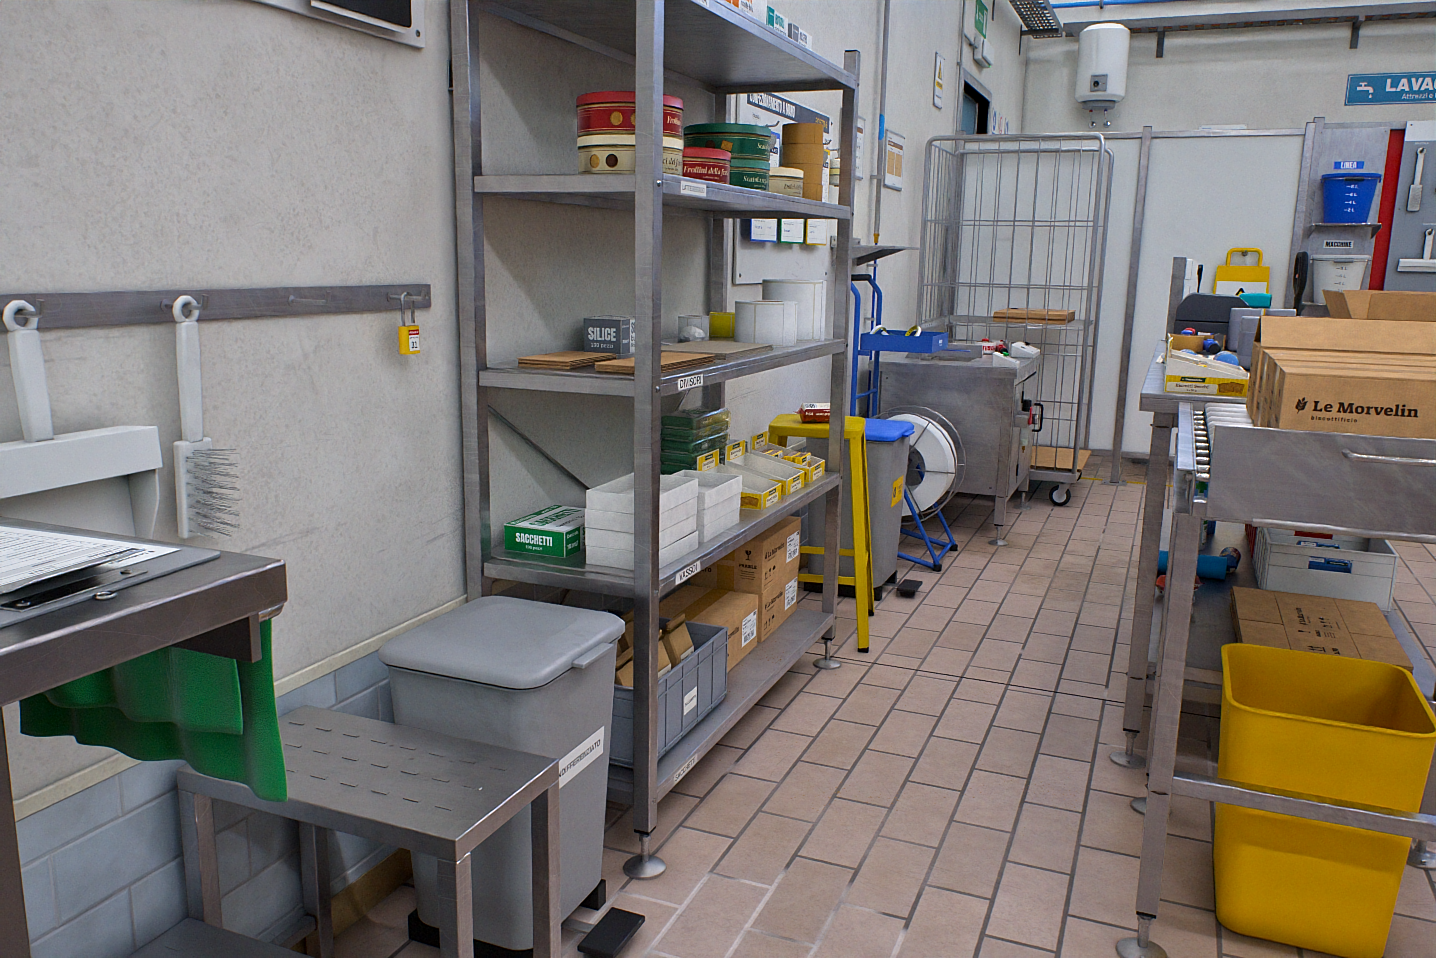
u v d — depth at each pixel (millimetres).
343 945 1816
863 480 3454
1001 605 3690
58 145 1265
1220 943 1869
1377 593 2856
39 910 1328
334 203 1682
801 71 2652
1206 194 5386
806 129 2697
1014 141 5679
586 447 2488
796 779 2427
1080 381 5058
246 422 1563
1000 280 5829
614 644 1840
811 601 3692
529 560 2067
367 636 1850
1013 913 1943
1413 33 7144
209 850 1503
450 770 1484
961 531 4693
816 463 2949
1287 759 1794
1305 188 5208
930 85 5300
